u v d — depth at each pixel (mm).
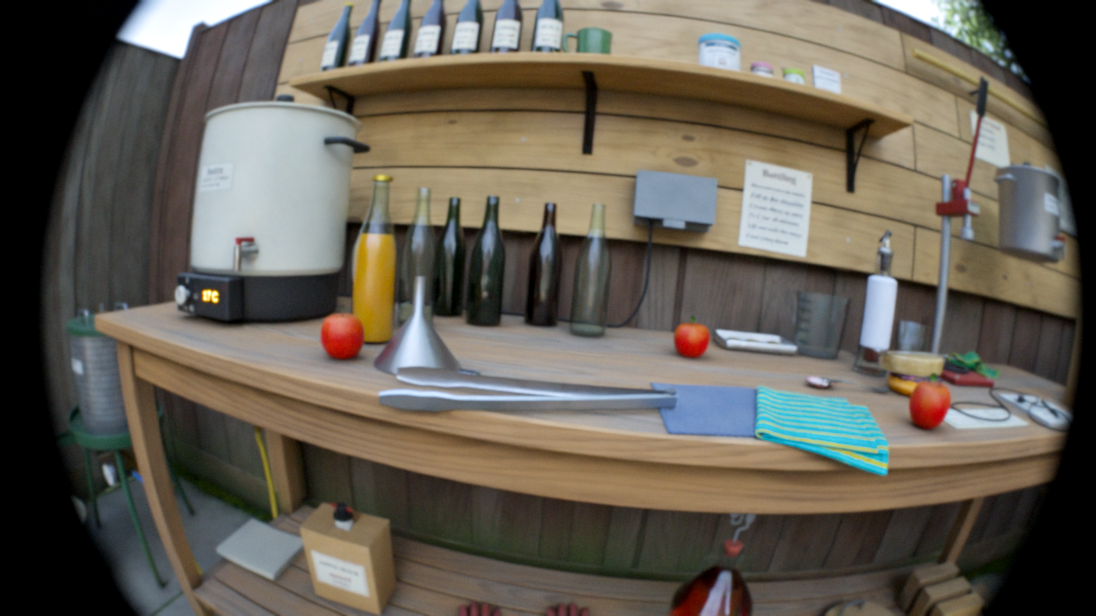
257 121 633
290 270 721
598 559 1239
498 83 1039
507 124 1084
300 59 1139
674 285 1119
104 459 1096
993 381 636
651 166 1051
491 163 1101
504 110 1092
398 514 1313
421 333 563
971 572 1056
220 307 638
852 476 455
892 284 697
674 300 1136
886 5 916
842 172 982
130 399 609
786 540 1156
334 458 1324
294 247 720
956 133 899
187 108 1292
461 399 445
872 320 721
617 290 1146
